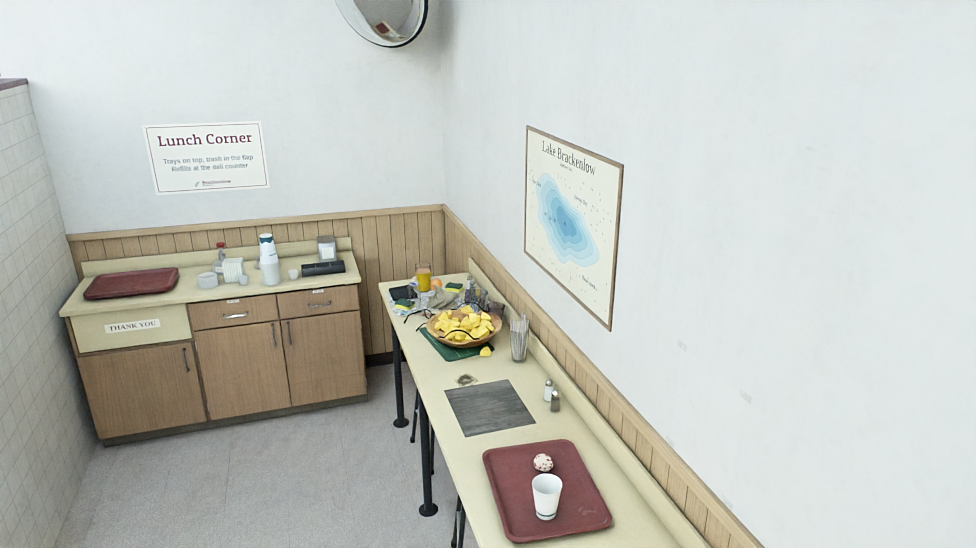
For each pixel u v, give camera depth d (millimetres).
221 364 3593
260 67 3585
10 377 2716
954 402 989
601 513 1877
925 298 1016
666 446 1811
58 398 3187
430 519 3110
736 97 1386
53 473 3027
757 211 1363
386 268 4252
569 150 2234
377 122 3903
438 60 3893
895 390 1088
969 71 912
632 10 1748
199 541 2969
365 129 3894
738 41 1360
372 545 2953
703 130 1509
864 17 1063
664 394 1817
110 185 3547
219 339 3539
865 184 1098
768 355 1382
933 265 997
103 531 3023
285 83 3657
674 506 1795
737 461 1529
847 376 1183
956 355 978
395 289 3430
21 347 2850
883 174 1063
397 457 3550
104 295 3335
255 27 3508
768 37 1276
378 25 3314
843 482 1221
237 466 3469
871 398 1137
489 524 1846
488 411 2381
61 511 3066
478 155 3345
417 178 4111
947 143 954
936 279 995
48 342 3147
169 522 3080
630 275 1928
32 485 2800
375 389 4205
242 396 3702
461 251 3914
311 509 3168
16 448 2695
